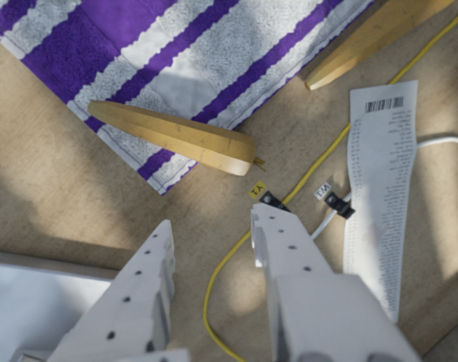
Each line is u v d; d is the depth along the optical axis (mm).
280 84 203
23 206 195
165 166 202
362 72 216
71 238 207
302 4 192
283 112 213
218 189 218
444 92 234
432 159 248
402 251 267
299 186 225
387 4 189
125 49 179
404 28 187
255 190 224
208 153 178
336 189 238
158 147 198
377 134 231
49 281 194
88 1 169
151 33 179
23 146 185
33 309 197
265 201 225
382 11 189
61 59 174
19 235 199
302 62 202
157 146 198
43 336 204
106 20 173
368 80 219
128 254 218
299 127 218
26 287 193
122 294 68
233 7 184
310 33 198
